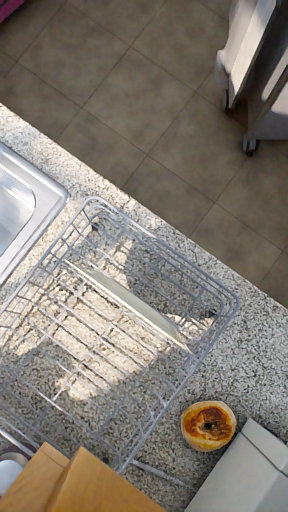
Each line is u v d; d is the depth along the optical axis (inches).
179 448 37.37
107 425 37.47
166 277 37.86
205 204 76.14
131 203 39.41
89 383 37.80
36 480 14.89
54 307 38.40
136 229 36.21
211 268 38.93
